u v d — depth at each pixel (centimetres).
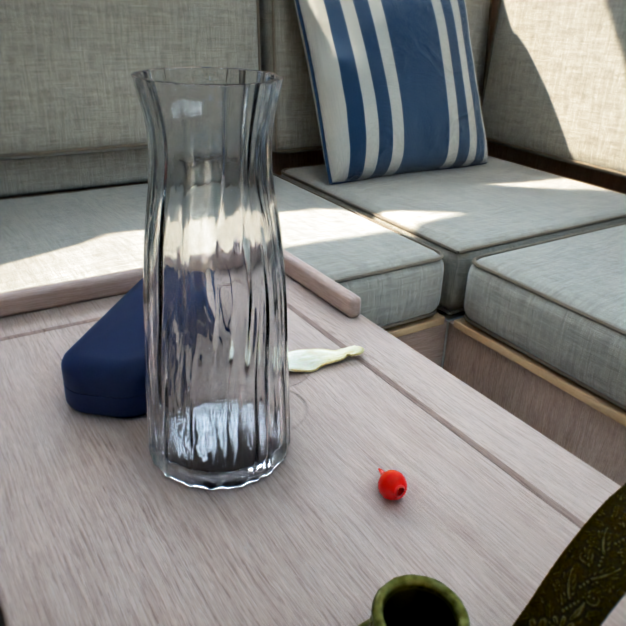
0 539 31.7
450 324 99.4
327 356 47.9
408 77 125.1
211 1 117.7
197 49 119.2
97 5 108.0
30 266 82.0
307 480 36.4
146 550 31.4
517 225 105.6
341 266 86.8
